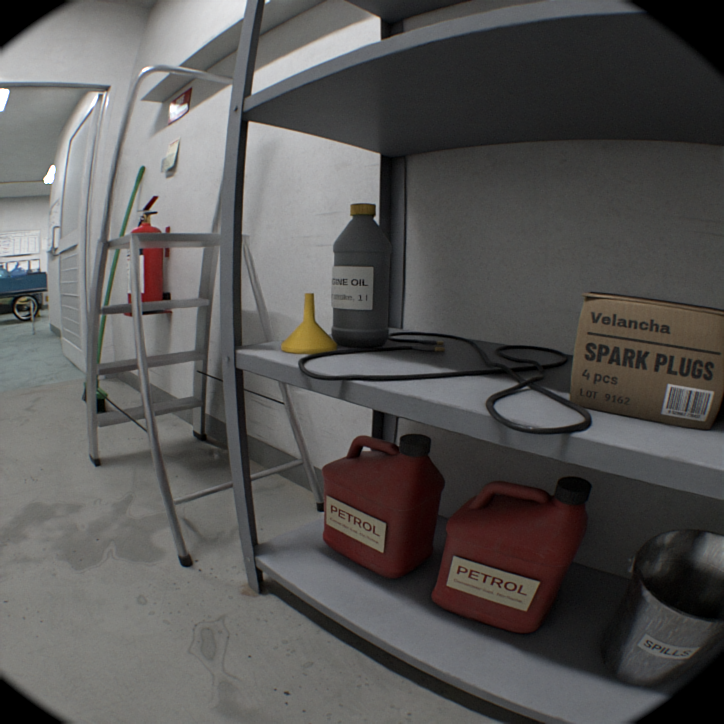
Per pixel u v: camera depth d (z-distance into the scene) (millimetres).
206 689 479
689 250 482
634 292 562
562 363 563
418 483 629
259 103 503
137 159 1803
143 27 1784
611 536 629
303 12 891
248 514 742
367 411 1000
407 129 618
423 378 480
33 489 1034
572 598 571
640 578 376
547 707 345
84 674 443
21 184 5902
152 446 819
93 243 2116
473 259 751
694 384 295
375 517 654
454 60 350
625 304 329
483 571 519
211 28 1234
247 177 1173
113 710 382
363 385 460
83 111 2849
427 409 408
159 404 1376
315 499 1096
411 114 543
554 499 503
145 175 1733
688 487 243
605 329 345
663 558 460
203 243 1033
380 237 628
